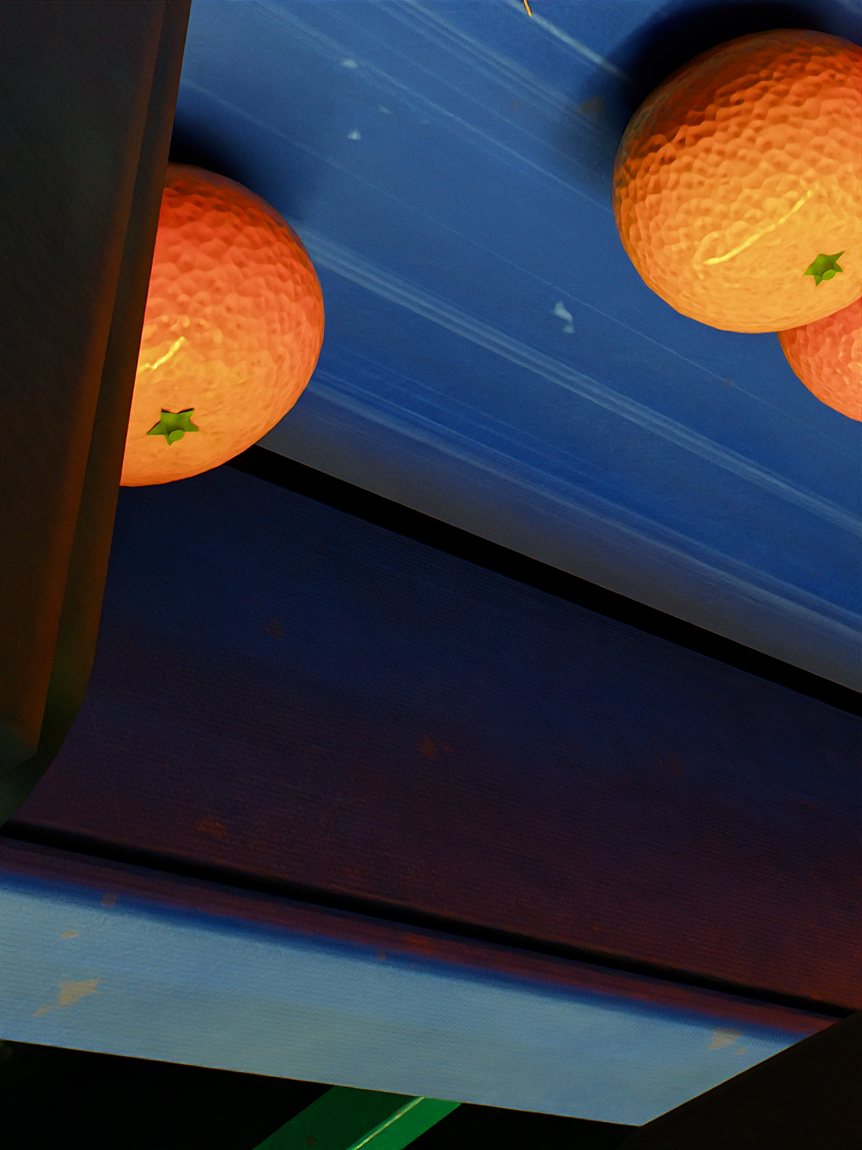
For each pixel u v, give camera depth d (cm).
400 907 34.5
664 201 35.3
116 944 29.8
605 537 47.1
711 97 35.4
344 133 36.5
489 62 36.6
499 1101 37.7
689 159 35.1
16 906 28.3
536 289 40.9
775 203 34.7
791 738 51.0
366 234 38.3
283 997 32.5
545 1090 38.0
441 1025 34.9
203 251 32.5
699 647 52.3
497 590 45.0
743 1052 39.9
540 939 36.9
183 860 31.4
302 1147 183.3
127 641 34.0
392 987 33.5
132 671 33.6
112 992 30.6
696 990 39.3
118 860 30.7
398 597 41.6
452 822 37.4
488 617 43.8
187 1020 31.9
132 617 34.6
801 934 44.3
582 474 45.3
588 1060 37.8
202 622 36.0
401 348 40.7
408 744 38.1
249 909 31.3
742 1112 9.6
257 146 36.0
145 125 5.3
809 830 48.1
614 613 50.0
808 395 46.2
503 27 36.2
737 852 44.7
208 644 35.7
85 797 30.7
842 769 52.0
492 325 41.1
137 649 34.1
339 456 42.1
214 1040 32.6
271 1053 33.5
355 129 36.5
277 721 35.6
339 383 40.7
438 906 35.3
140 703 33.2
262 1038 33.1
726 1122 9.7
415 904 34.8
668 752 45.6
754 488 47.8
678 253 35.5
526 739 41.4
